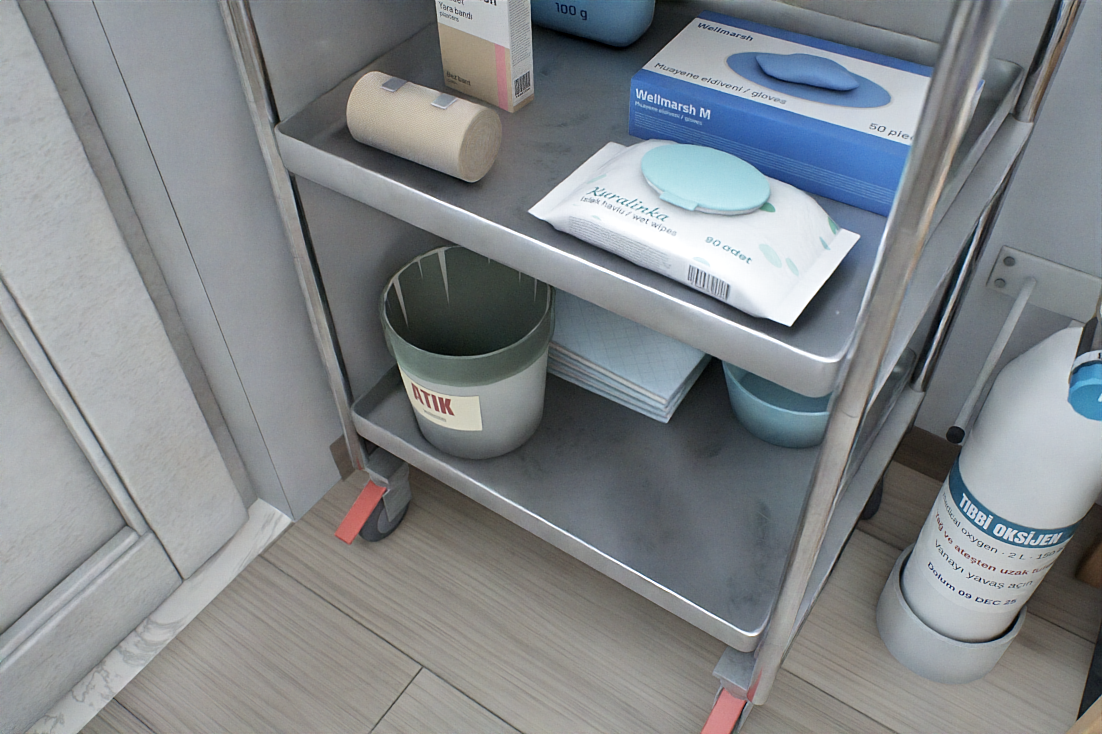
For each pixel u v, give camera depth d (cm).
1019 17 72.0
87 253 72.4
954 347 94.5
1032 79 68.5
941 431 102.3
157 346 82.1
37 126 65.0
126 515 88.5
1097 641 90.5
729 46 69.4
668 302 53.8
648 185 60.0
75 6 62.4
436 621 96.0
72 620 86.8
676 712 88.9
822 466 55.2
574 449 88.6
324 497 106.9
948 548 79.5
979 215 63.3
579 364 91.7
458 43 71.7
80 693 91.2
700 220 57.4
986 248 85.6
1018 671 90.8
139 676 92.7
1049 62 67.1
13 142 64.0
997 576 77.5
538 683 91.2
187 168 72.6
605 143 69.5
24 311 70.2
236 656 93.9
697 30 71.2
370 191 63.9
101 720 89.7
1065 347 65.3
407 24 87.1
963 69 36.2
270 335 88.5
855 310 56.7
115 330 77.6
